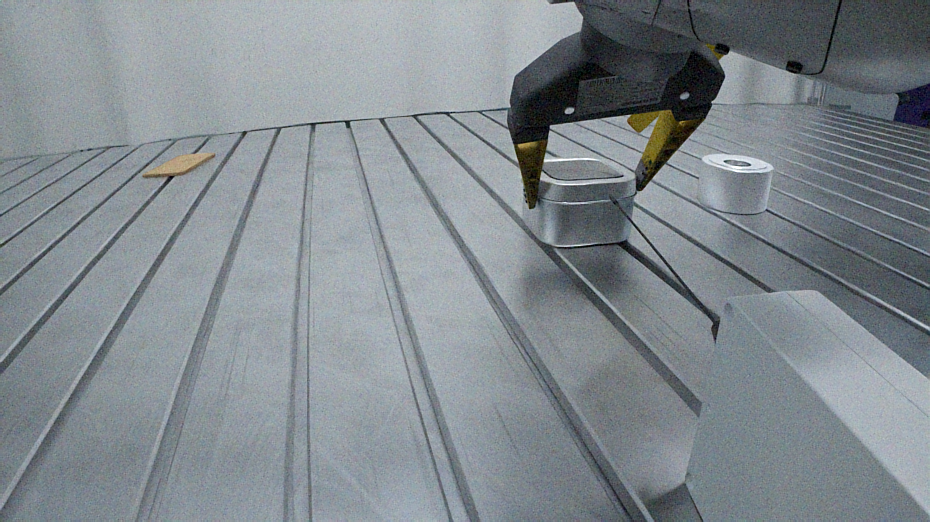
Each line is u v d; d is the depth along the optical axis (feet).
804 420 0.402
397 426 0.771
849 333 0.452
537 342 0.966
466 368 0.900
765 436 0.461
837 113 3.452
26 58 2.487
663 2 0.402
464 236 1.425
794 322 0.476
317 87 3.014
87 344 0.961
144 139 2.811
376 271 1.244
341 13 2.861
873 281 1.141
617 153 2.247
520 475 0.680
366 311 1.077
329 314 1.068
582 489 0.654
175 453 0.708
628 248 1.369
